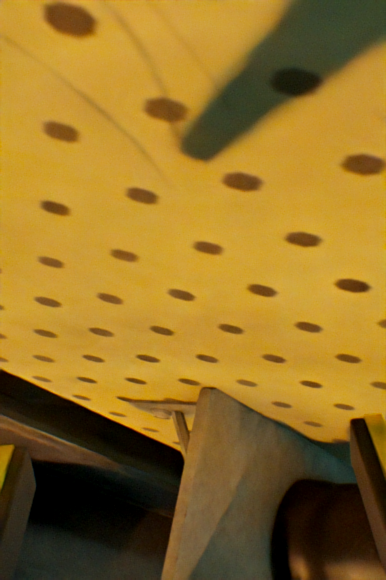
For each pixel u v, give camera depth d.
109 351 0.304
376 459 0.110
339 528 0.330
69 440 0.668
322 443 0.374
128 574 0.621
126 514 0.622
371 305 0.215
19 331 0.303
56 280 0.245
